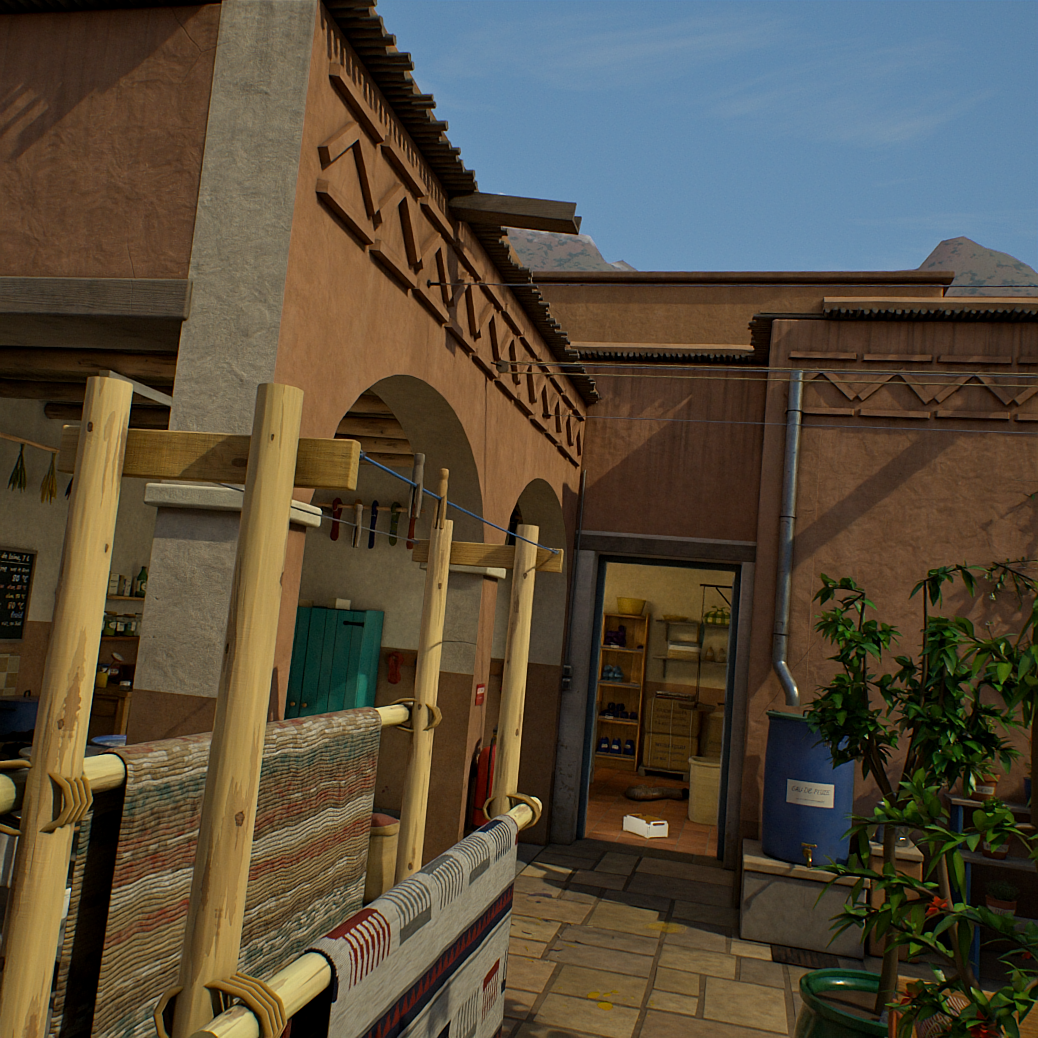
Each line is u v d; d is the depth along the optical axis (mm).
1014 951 1213
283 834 1797
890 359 5884
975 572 5654
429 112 3429
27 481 6354
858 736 3085
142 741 2579
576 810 7130
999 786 5485
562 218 3815
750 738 5811
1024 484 5655
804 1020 3085
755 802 5759
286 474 1130
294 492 2789
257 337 2657
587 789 7254
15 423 6225
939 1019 2395
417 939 1516
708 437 7100
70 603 1154
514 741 2387
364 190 3118
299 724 1864
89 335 2974
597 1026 3827
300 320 2758
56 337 3037
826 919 5041
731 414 7083
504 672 2421
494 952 2020
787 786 5243
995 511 5671
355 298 3116
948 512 5726
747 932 5117
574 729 7048
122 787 1422
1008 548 5631
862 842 1298
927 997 1235
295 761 1827
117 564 7293
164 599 2619
